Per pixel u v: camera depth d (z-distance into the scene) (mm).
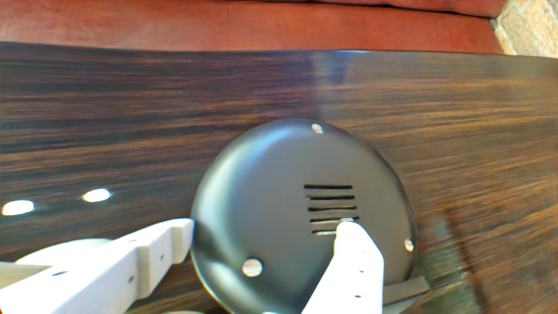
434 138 186
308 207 99
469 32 751
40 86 101
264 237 82
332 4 584
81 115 101
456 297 144
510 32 810
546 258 181
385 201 125
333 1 554
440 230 159
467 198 177
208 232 74
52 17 334
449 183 176
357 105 171
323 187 113
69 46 110
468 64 233
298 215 94
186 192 106
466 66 231
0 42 102
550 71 282
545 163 221
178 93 121
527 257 175
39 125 96
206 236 73
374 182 127
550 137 237
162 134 111
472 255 160
